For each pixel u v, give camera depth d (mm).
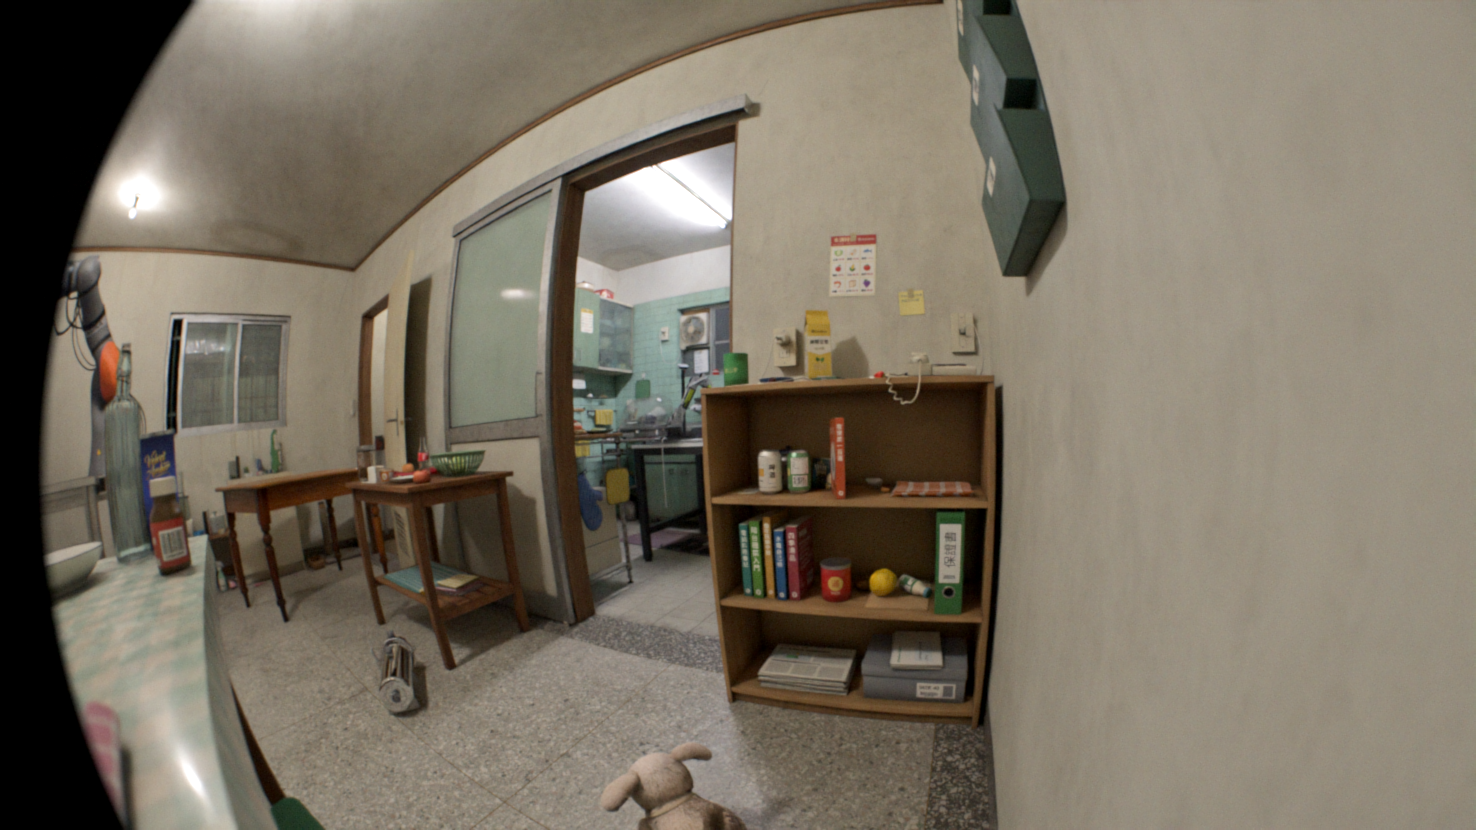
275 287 1488
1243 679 132
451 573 1592
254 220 900
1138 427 272
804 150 1337
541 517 1732
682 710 1228
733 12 1183
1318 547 98
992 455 1036
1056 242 440
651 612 1976
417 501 1158
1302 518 108
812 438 1418
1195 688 170
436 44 779
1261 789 97
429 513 1772
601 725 1100
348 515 2476
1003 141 392
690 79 1395
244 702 478
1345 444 85
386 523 2842
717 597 1248
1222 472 168
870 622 1443
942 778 933
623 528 2330
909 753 1041
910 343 1342
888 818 814
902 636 1349
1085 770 306
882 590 1212
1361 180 53
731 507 1340
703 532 3520
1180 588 204
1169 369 220
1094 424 371
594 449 4062
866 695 1227
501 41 955
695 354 4185
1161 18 116
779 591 1250
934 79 1200
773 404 1435
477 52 950
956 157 1230
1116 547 312
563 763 902
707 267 3962
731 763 1003
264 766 201
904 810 836
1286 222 97
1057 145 363
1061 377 483
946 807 832
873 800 875
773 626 1526
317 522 2139
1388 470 66
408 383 2026
